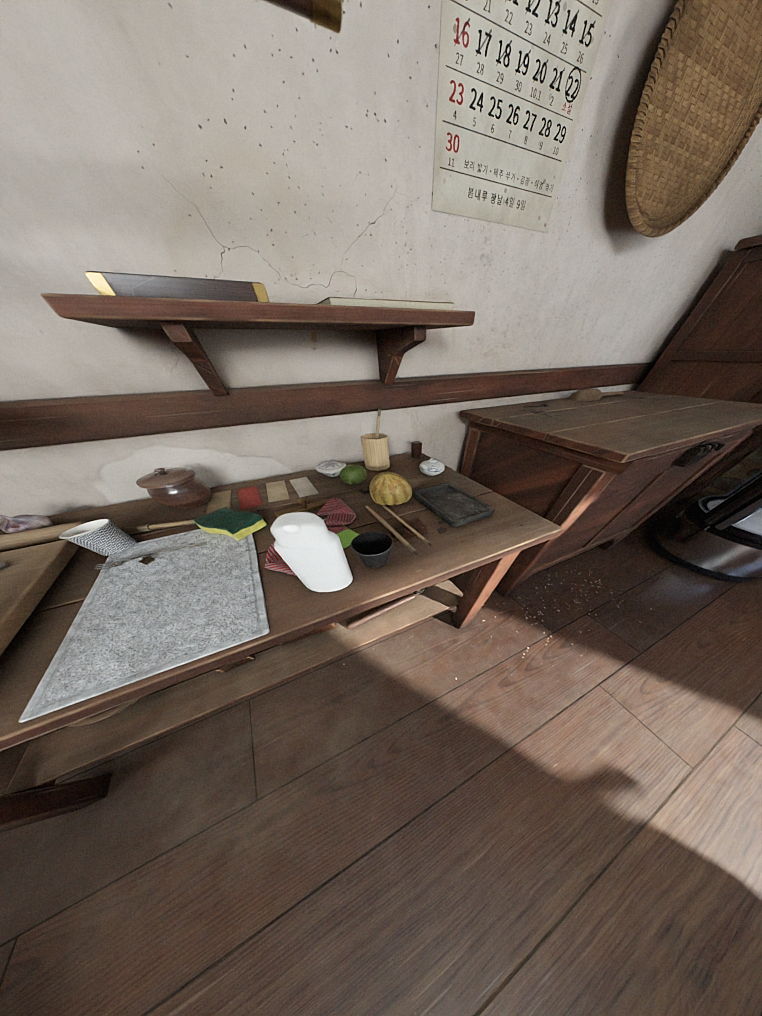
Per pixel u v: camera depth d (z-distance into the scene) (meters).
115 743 0.571
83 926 0.479
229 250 0.394
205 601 0.332
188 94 0.299
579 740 0.695
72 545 0.406
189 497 0.504
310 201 0.392
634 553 1.310
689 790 0.615
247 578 0.364
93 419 0.462
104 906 0.496
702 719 0.731
